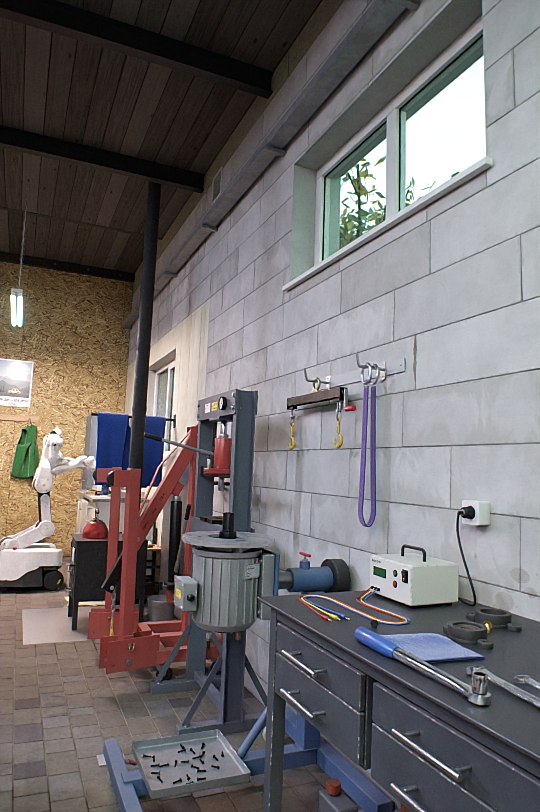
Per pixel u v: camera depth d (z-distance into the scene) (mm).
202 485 3191
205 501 3190
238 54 3352
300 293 2892
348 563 2280
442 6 1996
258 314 3402
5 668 3218
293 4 2962
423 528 1879
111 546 3591
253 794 2075
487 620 1359
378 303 2233
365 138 2719
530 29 1610
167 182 4671
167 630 3665
